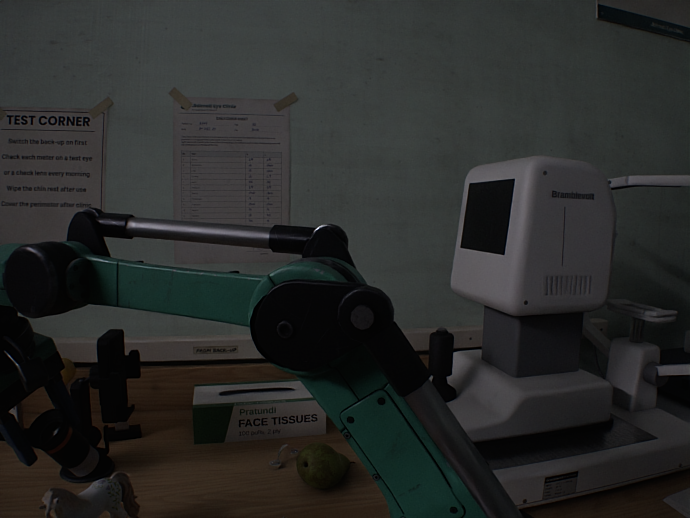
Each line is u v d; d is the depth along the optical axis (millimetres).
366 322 220
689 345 984
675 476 625
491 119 991
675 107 1110
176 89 840
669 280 1151
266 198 898
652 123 1095
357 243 948
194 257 877
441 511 257
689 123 1125
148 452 696
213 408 735
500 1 972
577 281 616
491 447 610
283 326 246
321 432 786
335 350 241
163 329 876
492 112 990
